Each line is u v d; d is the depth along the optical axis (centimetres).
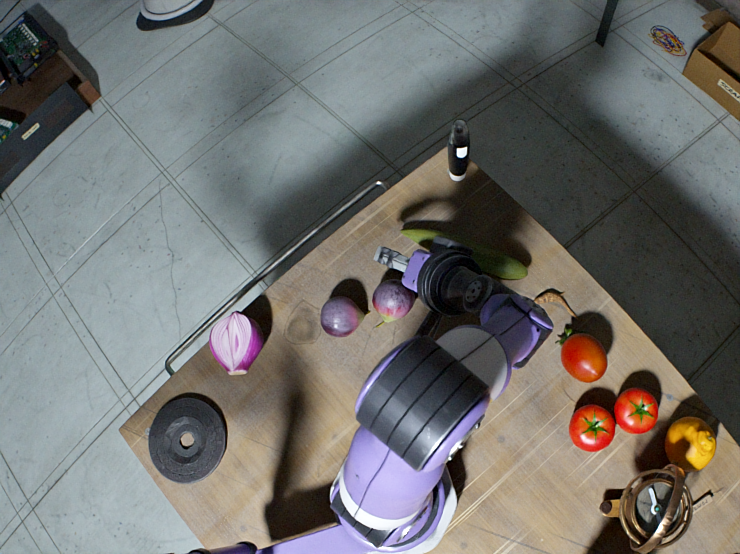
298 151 175.1
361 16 180.8
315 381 81.5
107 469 166.9
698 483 78.3
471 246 79.0
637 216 169.2
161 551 163.9
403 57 177.9
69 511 166.0
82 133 180.5
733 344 164.3
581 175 171.1
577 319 81.1
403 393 34.0
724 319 165.1
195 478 79.6
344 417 80.9
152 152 177.7
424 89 176.1
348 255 83.2
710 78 165.6
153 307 171.5
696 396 79.5
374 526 50.9
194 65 181.3
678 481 65.8
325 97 177.1
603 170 171.1
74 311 172.6
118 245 174.3
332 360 81.7
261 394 81.6
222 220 173.5
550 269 82.0
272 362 82.0
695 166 170.6
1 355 172.4
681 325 165.3
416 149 173.7
